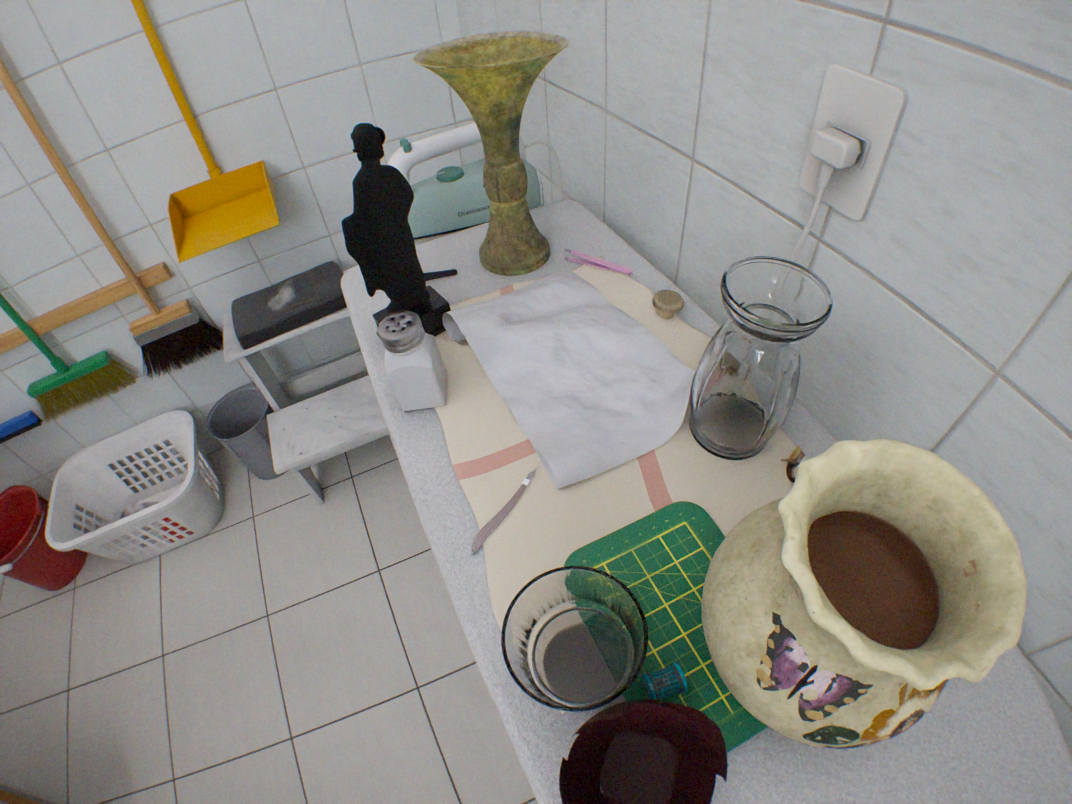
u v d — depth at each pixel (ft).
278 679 3.669
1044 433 0.985
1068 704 1.039
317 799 3.074
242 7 2.794
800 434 1.473
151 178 3.252
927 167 1.047
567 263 2.126
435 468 1.506
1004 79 0.797
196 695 3.571
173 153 3.217
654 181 2.164
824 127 1.251
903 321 1.288
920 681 0.551
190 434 4.342
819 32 1.145
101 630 3.935
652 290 1.968
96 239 3.322
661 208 2.202
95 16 2.410
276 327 3.845
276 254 4.145
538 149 3.146
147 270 3.639
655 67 1.819
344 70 3.382
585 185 2.772
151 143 3.096
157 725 3.397
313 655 3.793
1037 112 0.766
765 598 0.820
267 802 3.051
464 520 1.386
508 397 1.637
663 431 1.503
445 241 2.320
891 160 1.130
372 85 3.547
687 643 1.108
